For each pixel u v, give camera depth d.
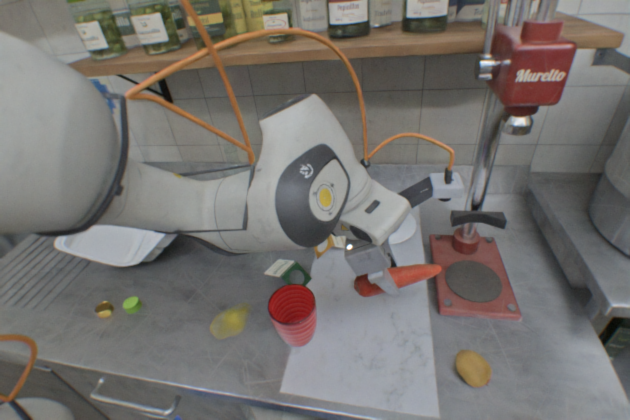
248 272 0.767
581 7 0.639
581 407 0.475
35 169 0.150
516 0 0.445
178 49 0.694
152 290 0.750
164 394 0.652
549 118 0.779
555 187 0.800
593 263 0.602
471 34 0.527
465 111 0.808
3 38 0.151
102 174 0.189
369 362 0.564
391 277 0.474
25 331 0.688
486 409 0.489
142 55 0.683
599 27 0.494
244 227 0.311
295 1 0.733
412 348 0.576
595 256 0.615
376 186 0.408
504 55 0.416
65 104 0.160
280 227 0.297
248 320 0.661
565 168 0.845
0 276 0.835
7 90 0.140
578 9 0.642
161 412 0.614
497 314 0.597
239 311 0.679
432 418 0.487
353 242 0.442
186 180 0.344
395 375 0.541
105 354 0.627
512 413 0.480
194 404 0.653
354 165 0.392
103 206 0.196
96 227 0.874
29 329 0.691
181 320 0.675
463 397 0.506
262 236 0.318
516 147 0.837
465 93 0.782
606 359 0.526
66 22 0.861
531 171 0.868
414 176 0.932
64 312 0.721
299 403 0.523
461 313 0.611
